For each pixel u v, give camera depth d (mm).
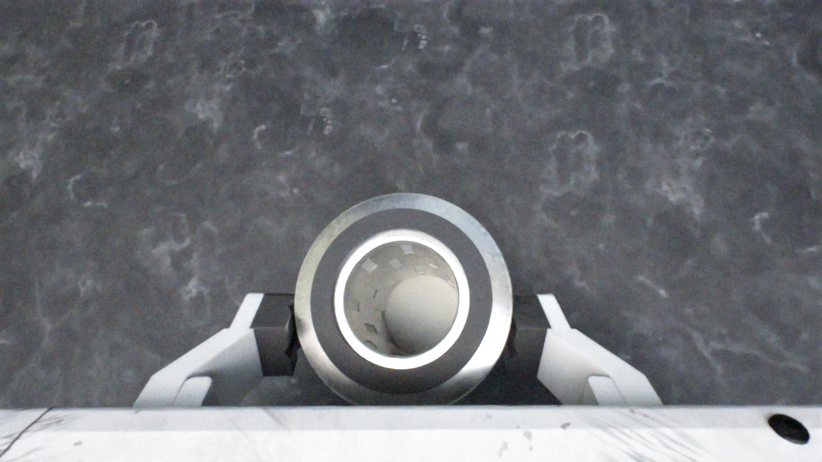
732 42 204
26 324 208
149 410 81
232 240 207
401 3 232
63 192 226
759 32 203
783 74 197
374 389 110
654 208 188
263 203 210
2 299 213
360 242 121
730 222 182
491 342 111
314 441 75
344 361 112
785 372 165
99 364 199
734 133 192
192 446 74
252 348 114
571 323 179
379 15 232
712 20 208
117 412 80
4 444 73
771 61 199
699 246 181
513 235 192
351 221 125
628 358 173
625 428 78
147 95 236
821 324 168
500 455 73
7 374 203
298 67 229
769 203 183
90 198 223
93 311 206
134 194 220
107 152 229
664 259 182
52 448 73
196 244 209
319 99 222
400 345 183
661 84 202
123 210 219
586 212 191
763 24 204
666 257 182
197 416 80
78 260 214
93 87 242
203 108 229
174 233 212
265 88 228
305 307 120
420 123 212
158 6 252
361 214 125
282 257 202
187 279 205
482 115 209
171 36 245
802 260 175
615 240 186
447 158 205
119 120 234
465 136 207
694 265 180
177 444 74
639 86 203
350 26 232
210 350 104
